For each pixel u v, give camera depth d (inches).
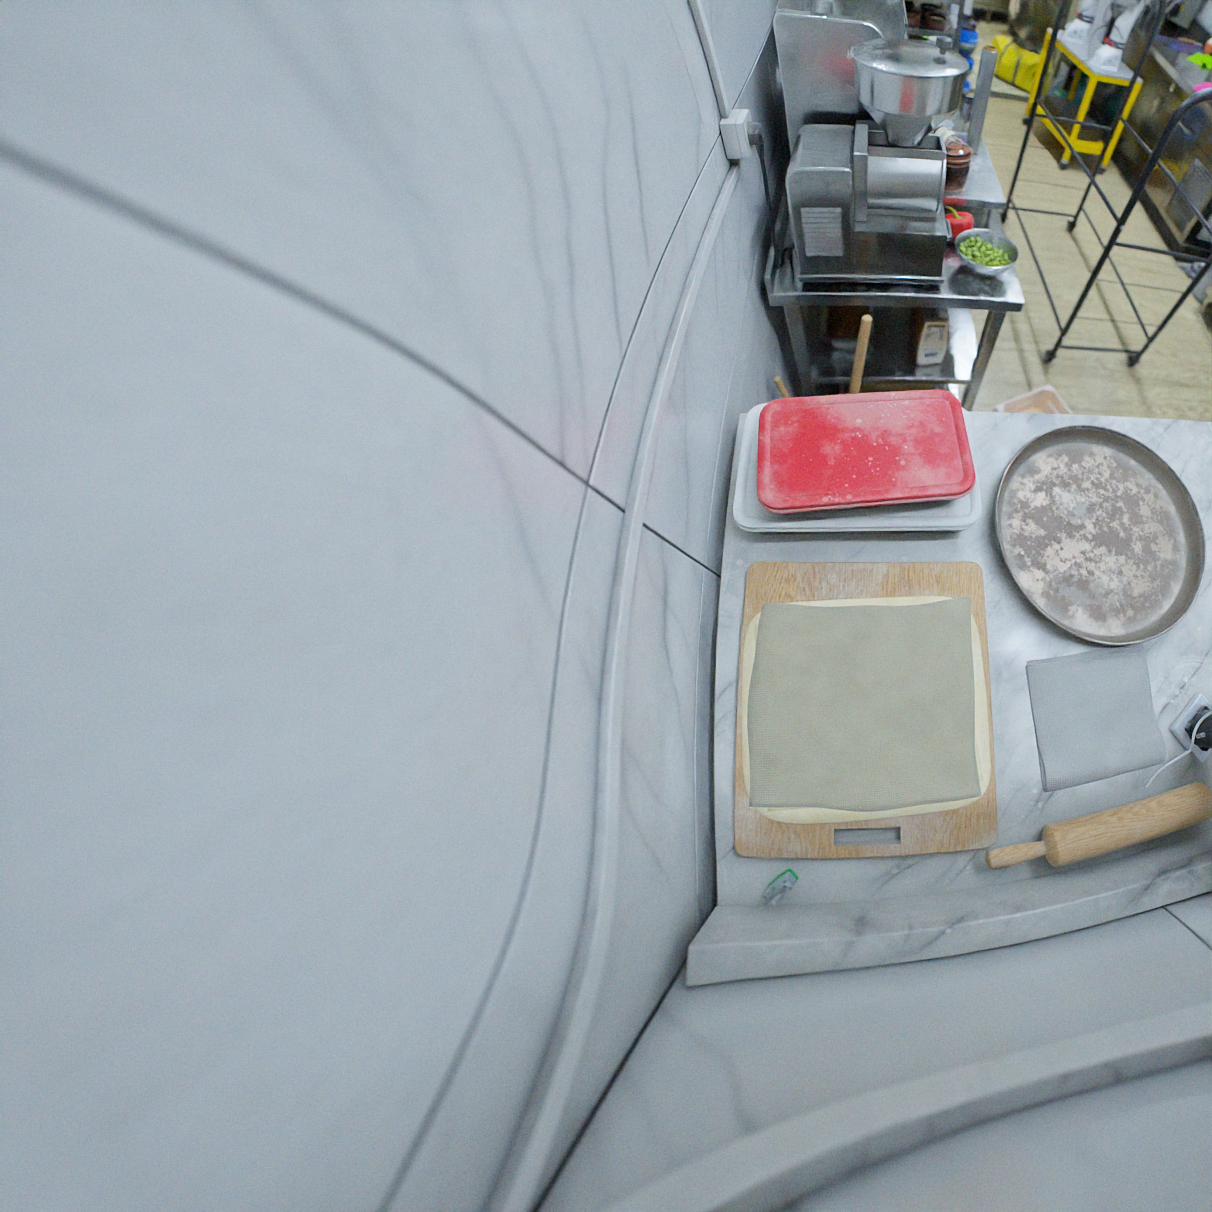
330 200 6.13
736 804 19.60
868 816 19.80
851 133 29.30
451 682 7.55
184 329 5.06
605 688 13.21
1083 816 20.83
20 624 4.45
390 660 6.53
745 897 18.33
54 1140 5.04
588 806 11.40
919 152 28.16
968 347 53.96
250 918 5.58
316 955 6.08
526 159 9.30
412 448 6.97
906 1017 12.69
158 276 5.00
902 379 51.09
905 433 23.75
